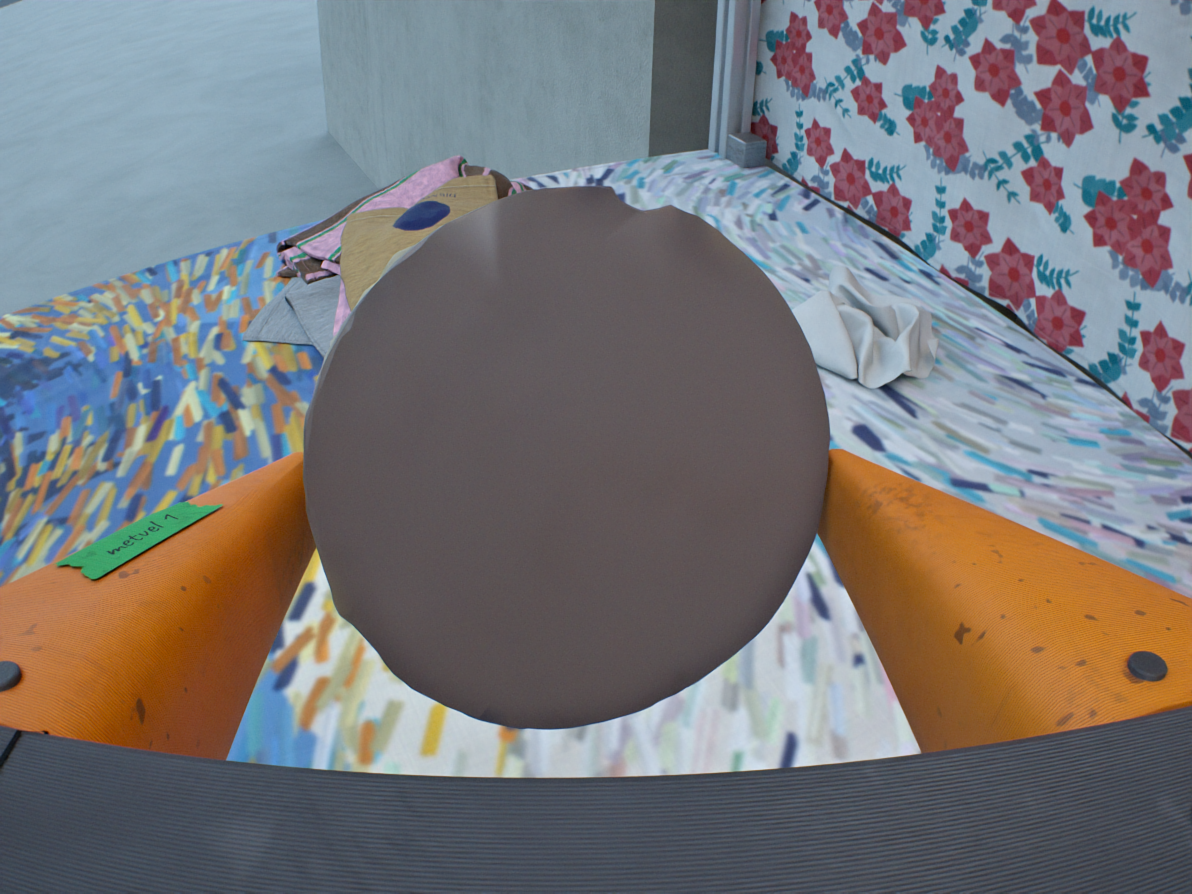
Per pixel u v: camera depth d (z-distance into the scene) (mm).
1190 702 63
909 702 99
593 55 1552
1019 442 637
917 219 882
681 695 456
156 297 792
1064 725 67
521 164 2005
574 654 124
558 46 1661
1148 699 64
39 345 724
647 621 127
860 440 633
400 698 447
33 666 65
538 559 120
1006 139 730
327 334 712
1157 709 63
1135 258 641
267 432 623
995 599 86
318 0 3513
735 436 128
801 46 958
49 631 71
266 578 109
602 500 122
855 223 948
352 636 478
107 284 820
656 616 128
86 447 602
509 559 118
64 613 75
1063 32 628
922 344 731
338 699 443
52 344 725
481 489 116
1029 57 669
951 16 734
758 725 440
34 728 58
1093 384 709
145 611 80
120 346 719
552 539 120
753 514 131
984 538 100
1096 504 581
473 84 2123
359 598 112
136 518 543
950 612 90
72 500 553
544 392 117
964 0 708
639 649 127
